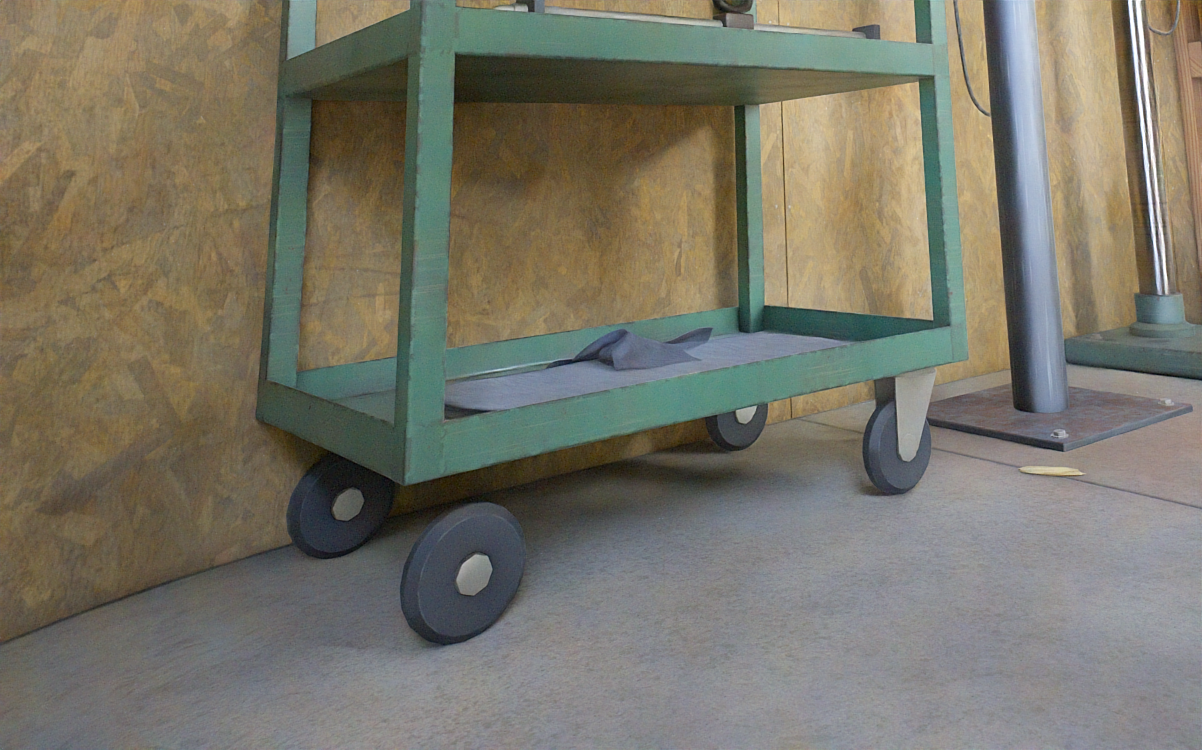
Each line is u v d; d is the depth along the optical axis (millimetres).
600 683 854
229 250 1257
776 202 1796
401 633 981
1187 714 773
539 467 1458
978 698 799
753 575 1063
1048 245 1722
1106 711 777
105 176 1193
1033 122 1752
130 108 1217
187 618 1081
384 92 1263
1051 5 2413
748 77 1294
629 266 1594
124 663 1008
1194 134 2673
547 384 1141
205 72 1270
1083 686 813
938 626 925
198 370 1221
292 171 1257
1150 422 1616
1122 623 919
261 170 1291
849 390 1838
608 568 1105
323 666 933
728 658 883
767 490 1353
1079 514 1208
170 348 1208
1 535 1115
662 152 1662
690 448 1592
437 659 921
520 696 843
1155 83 2648
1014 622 927
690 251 1668
